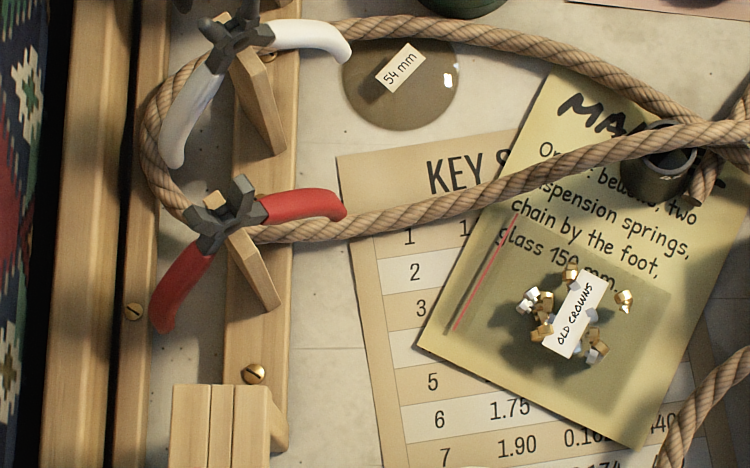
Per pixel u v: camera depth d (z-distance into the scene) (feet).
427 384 1.981
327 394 1.982
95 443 1.876
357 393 1.981
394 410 1.973
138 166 2.009
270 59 2.055
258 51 2.028
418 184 2.050
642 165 1.929
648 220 2.024
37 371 1.948
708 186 2.002
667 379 1.968
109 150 1.934
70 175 1.888
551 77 2.076
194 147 2.073
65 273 1.856
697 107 2.070
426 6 2.109
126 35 2.037
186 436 1.605
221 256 2.032
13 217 1.817
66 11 2.079
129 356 1.944
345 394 1.981
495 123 2.071
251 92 1.796
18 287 1.846
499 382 1.973
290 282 1.987
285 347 1.960
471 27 2.066
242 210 1.601
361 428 1.969
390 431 1.966
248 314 1.971
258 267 1.721
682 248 2.013
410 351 1.992
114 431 1.922
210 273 2.027
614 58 2.091
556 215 2.028
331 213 1.824
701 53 2.090
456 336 1.989
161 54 2.050
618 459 1.950
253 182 2.017
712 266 2.003
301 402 1.980
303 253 2.031
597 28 2.103
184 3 1.941
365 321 2.002
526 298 1.959
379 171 2.056
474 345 1.986
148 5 2.068
